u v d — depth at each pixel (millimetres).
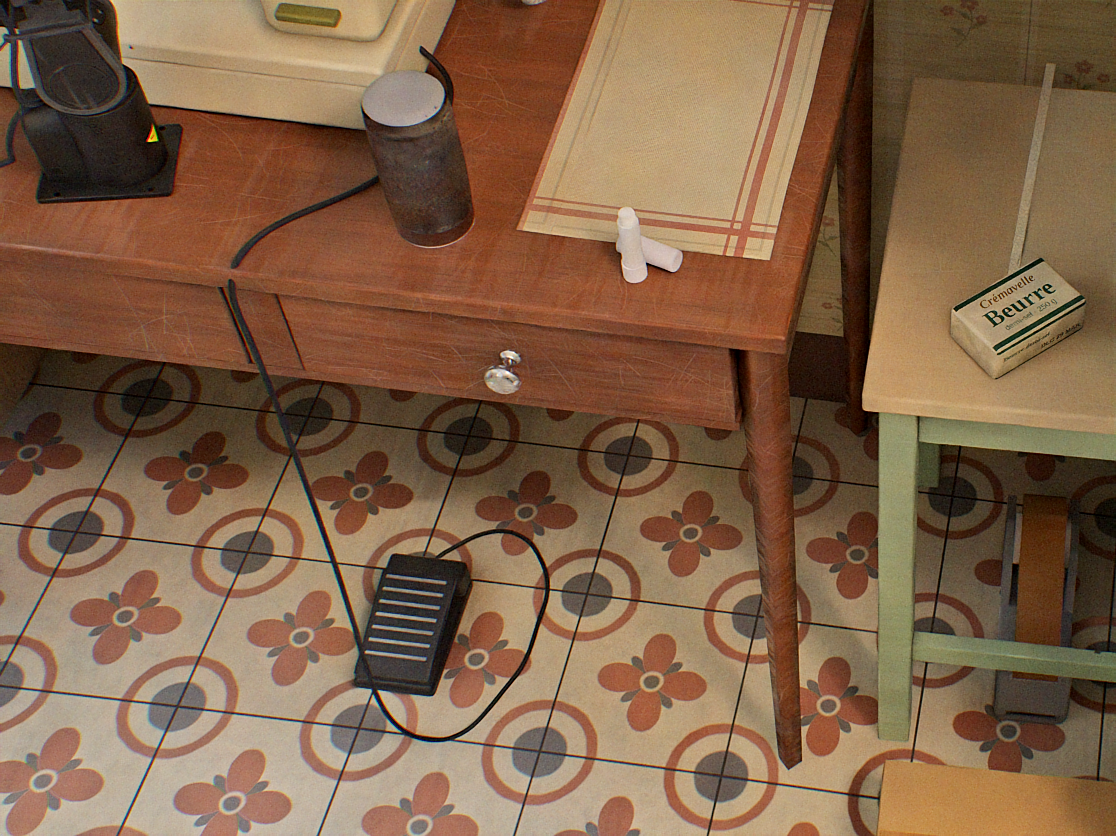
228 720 2112
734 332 1482
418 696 2128
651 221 1555
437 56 1679
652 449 2341
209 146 1607
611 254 1532
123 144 1538
